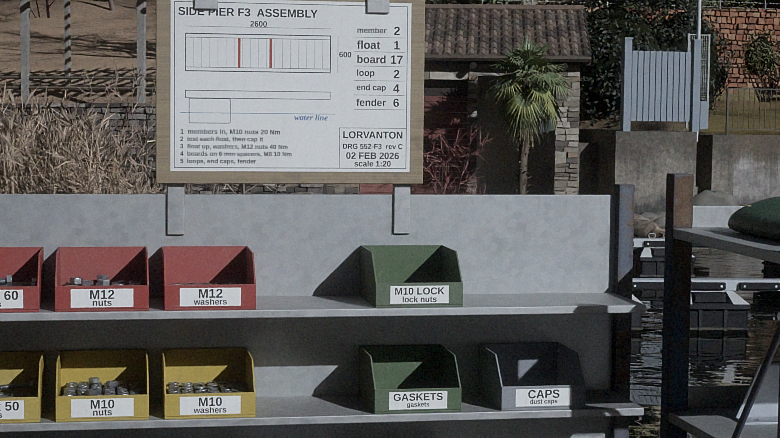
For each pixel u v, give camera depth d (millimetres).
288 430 2724
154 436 2681
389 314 2559
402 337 2749
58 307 2464
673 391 2820
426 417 2584
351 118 2684
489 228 2763
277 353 2710
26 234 2616
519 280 2780
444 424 2775
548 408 2626
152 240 2655
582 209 2792
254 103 2651
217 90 2638
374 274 2570
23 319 2451
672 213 2797
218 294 2508
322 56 2667
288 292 2705
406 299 2566
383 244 2730
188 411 2514
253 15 2640
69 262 2626
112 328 2654
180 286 2497
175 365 2672
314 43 2662
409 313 2565
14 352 2620
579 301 2677
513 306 2600
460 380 2774
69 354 2637
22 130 28305
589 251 2800
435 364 2756
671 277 2804
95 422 2484
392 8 2683
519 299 2695
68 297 2465
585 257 2800
